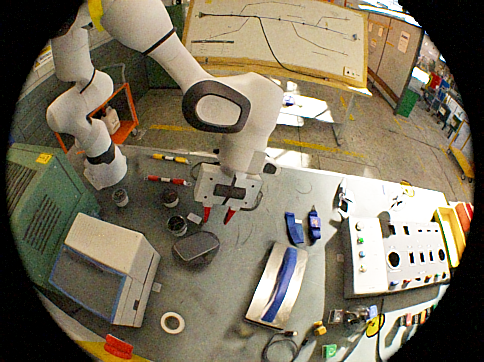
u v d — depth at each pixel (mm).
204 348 371
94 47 1581
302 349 369
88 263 308
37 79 981
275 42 1762
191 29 1788
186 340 381
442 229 546
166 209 635
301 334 399
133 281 368
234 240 581
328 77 1812
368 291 415
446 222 597
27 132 1036
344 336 380
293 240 570
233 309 449
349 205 649
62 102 393
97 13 191
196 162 776
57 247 381
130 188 680
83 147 533
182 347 366
